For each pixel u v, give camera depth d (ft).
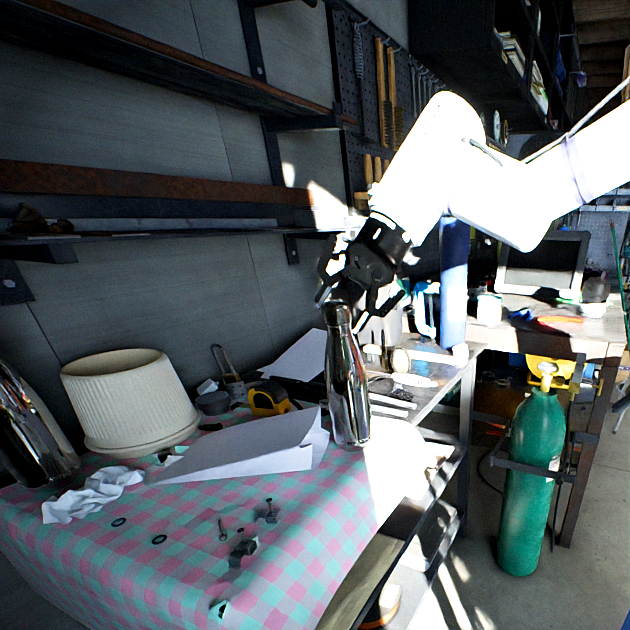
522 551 4.479
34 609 2.143
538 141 7.834
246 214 2.680
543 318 4.212
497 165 1.594
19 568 1.828
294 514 1.656
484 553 5.074
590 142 1.749
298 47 3.036
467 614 4.293
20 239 1.368
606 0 8.255
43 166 1.704
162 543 1.501
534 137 7.835
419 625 4.165
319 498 1.740
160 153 2.278
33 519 1.600
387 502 2.006
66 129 1.877
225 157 2.656
